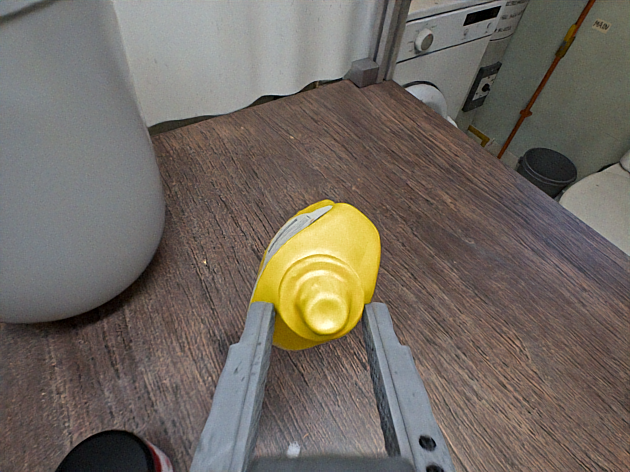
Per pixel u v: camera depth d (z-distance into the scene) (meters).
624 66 1.418
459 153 0.616
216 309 0.412
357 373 0.382
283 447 0.336
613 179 1.282
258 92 0.658
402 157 0.598
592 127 1.590
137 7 0.472
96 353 0.373
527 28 1.640
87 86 0.232
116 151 0.277
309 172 0.559
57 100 0.216
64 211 0.259
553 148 1.760
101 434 0.262
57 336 0.380
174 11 0.490
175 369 0.370
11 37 0.181
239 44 0.565
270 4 0.558
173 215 0.488
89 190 0.266
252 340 0.152
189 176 0.533
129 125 0.288
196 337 0.391
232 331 0.398
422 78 1.113
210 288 0.427
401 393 0.127
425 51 1.030
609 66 1.456
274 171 0.554
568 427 0.367
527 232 0.521
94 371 0.362
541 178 1.612
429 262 0.475
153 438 0.332
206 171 0.542
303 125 0.628
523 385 0.389
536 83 1.703
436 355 0.401
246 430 0.113
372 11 0.683
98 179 0.269
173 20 0.497
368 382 0.378
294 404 0.359
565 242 0.515
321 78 0.717
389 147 0.611
